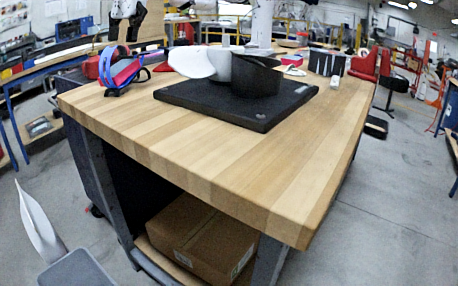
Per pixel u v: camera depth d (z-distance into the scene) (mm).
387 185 1650
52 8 3496
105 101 533
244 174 307
